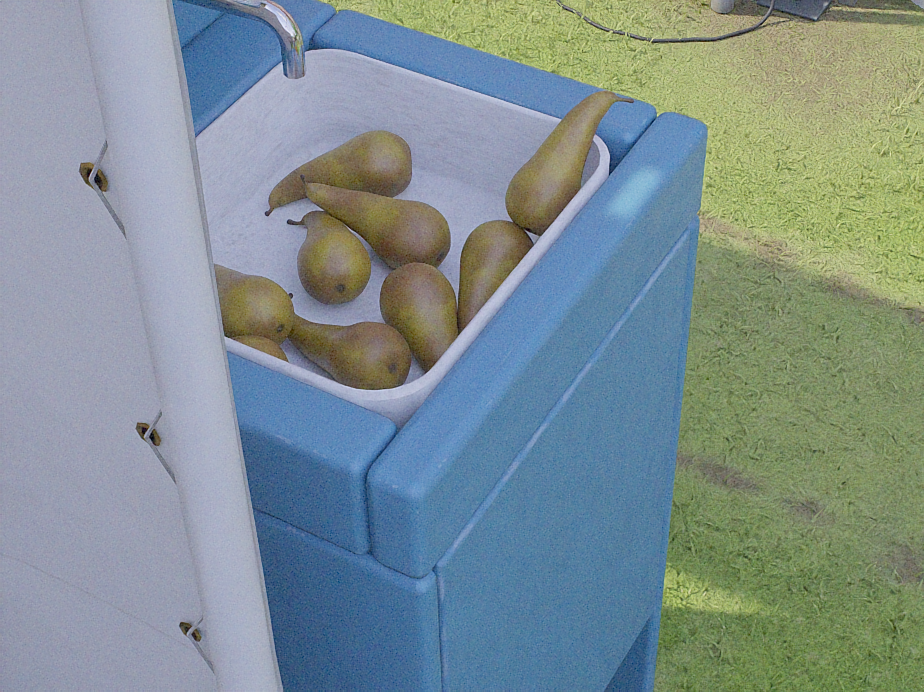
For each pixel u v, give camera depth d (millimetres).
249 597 1042
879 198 2773
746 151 2869
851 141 2883
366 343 1313
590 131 1407
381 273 1464
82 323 1020
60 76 883
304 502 1220
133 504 1130
